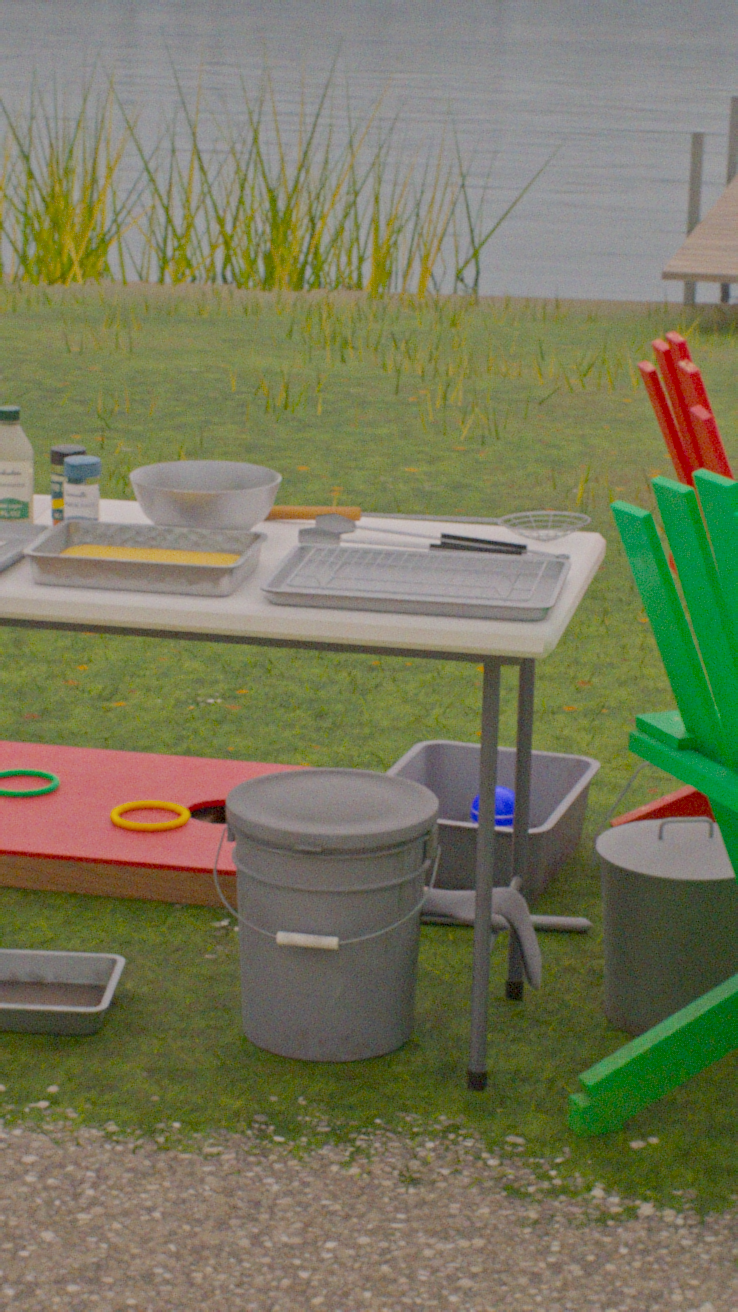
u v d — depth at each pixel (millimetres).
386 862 4285
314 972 4316
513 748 5417
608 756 5849
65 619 4103
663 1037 4150
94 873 5026
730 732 3952
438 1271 3732
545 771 5389
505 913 4383
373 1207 3904
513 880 4553
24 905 4981
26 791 5317
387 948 4336
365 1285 3691
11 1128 4116
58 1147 4060
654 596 3939
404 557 4220
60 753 5585
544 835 5000
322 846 4238
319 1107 4210
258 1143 4088
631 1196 3955
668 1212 3903
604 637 6742
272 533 4470
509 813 5304
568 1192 3962
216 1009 4556
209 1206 3895
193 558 4223
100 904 4994
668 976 4430
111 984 4513
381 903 4303
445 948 4833
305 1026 4347
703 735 4018
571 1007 4598
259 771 5506
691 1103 4254
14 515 4408
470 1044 4272
